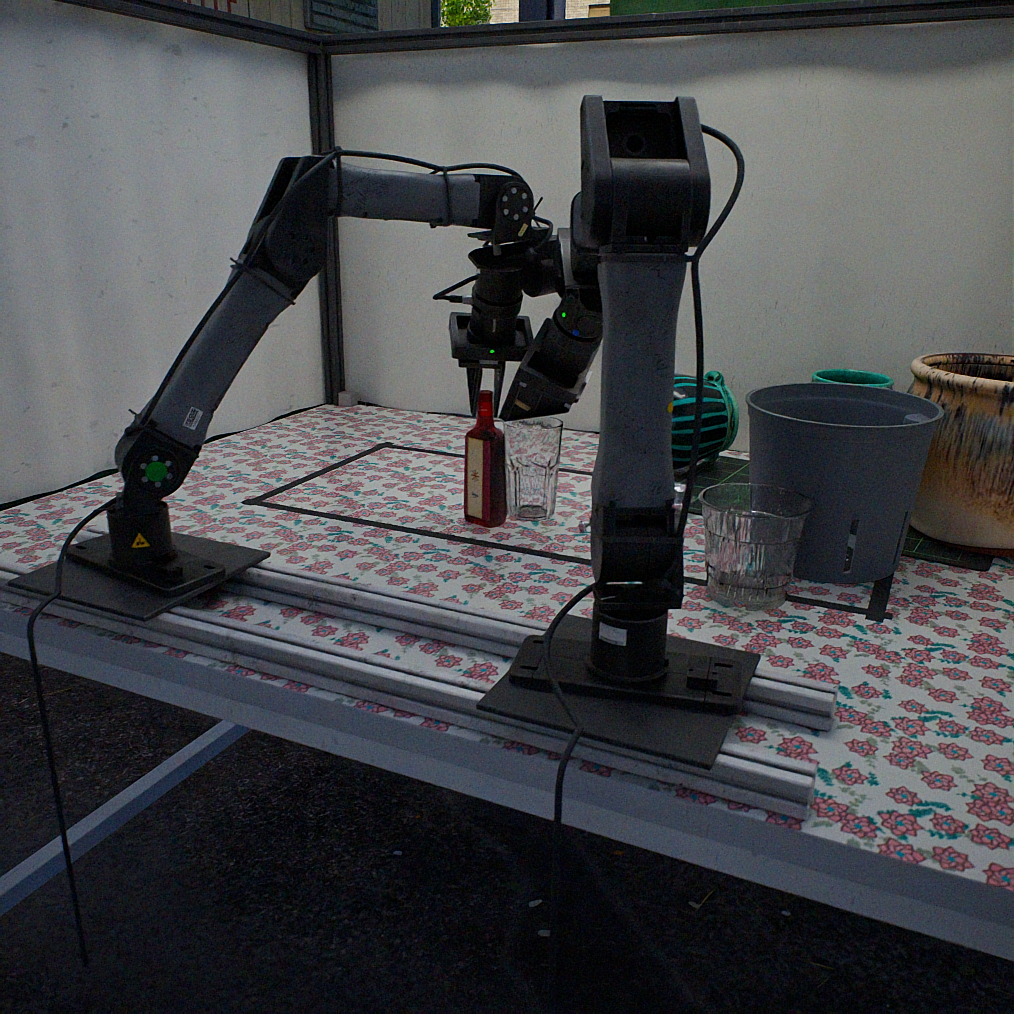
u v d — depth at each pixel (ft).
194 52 4.838
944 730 2.551
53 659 3.220
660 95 4.950
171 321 4.973
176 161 4.866
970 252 4.509
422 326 5.912
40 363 4.276
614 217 2.210
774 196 4.808
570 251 3.200
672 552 2.405
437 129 5.516
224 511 4.189
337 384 6.176
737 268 4.997
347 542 3.843
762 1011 4.591
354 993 4.665
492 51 5.230
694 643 2.762
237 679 2.803
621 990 4.701
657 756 2.237
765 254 4.905
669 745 2.254
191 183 4.986
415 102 5.506
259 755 6.600
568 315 3.266
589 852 5.675
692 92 4.871
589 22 4.829
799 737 2.510
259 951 4.914
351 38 5.418
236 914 5.161
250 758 6.564
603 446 2.391
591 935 5.045
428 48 5.302
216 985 4.702
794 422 3.324
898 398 3.713
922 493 3.827
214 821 5.911
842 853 2.112
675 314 2.298
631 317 2.282
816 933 5.077
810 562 3.492
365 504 4.303
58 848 4.599
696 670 2.479
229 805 6.065
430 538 3.897
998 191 4.394
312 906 5.224
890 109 4.513
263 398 5.690
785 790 2.172
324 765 6.495
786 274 4.895
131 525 3.121
